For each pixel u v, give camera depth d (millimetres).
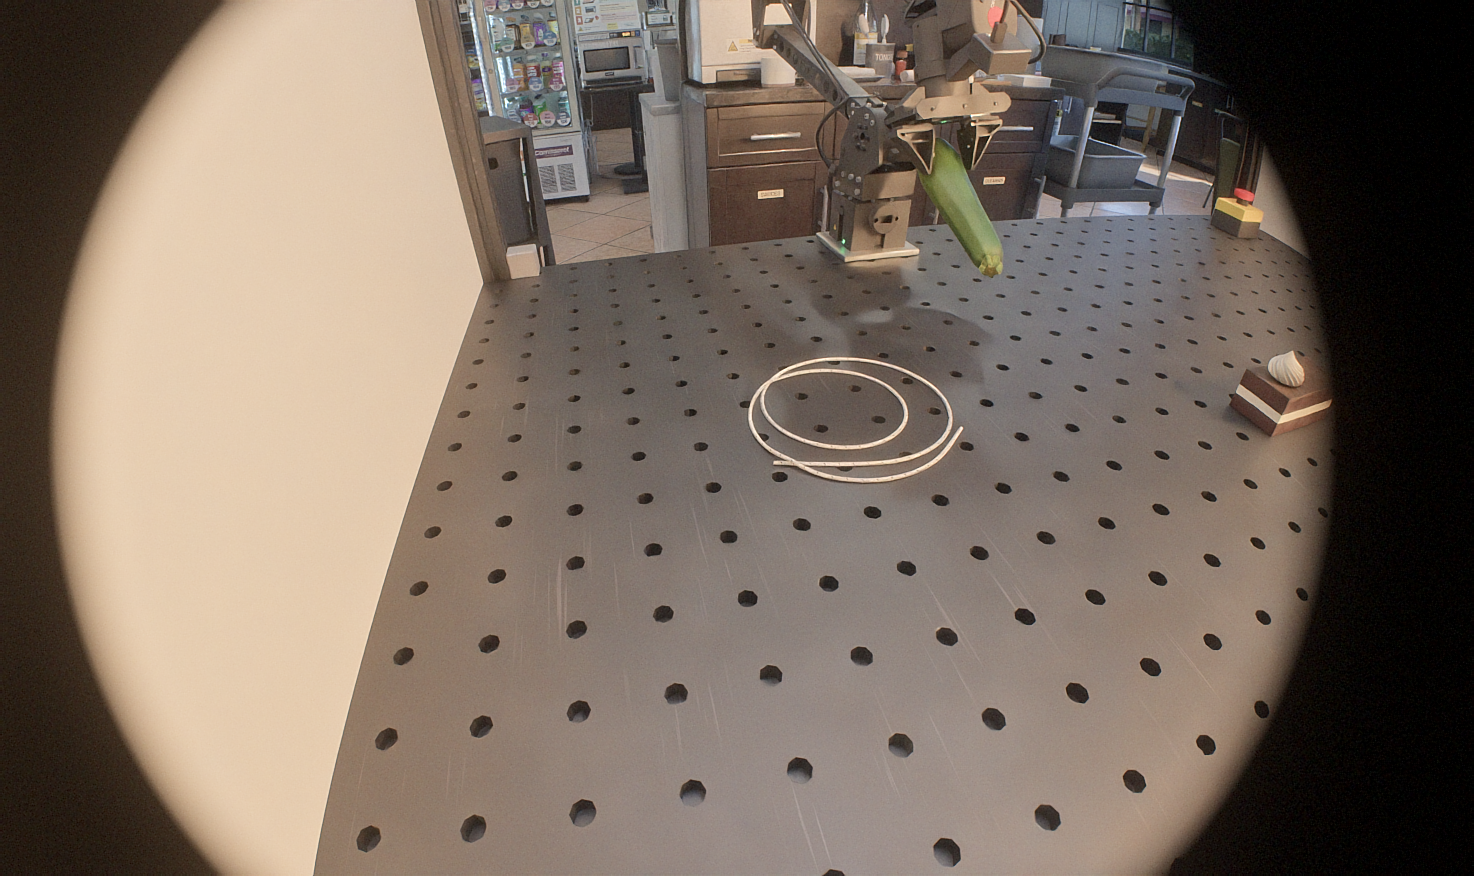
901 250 773
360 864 224
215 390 222
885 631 312
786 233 1669
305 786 233
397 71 500
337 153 363
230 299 238
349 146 384
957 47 525
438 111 640
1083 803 227
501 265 772
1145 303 634
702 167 1595
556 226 3455
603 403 516
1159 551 338
